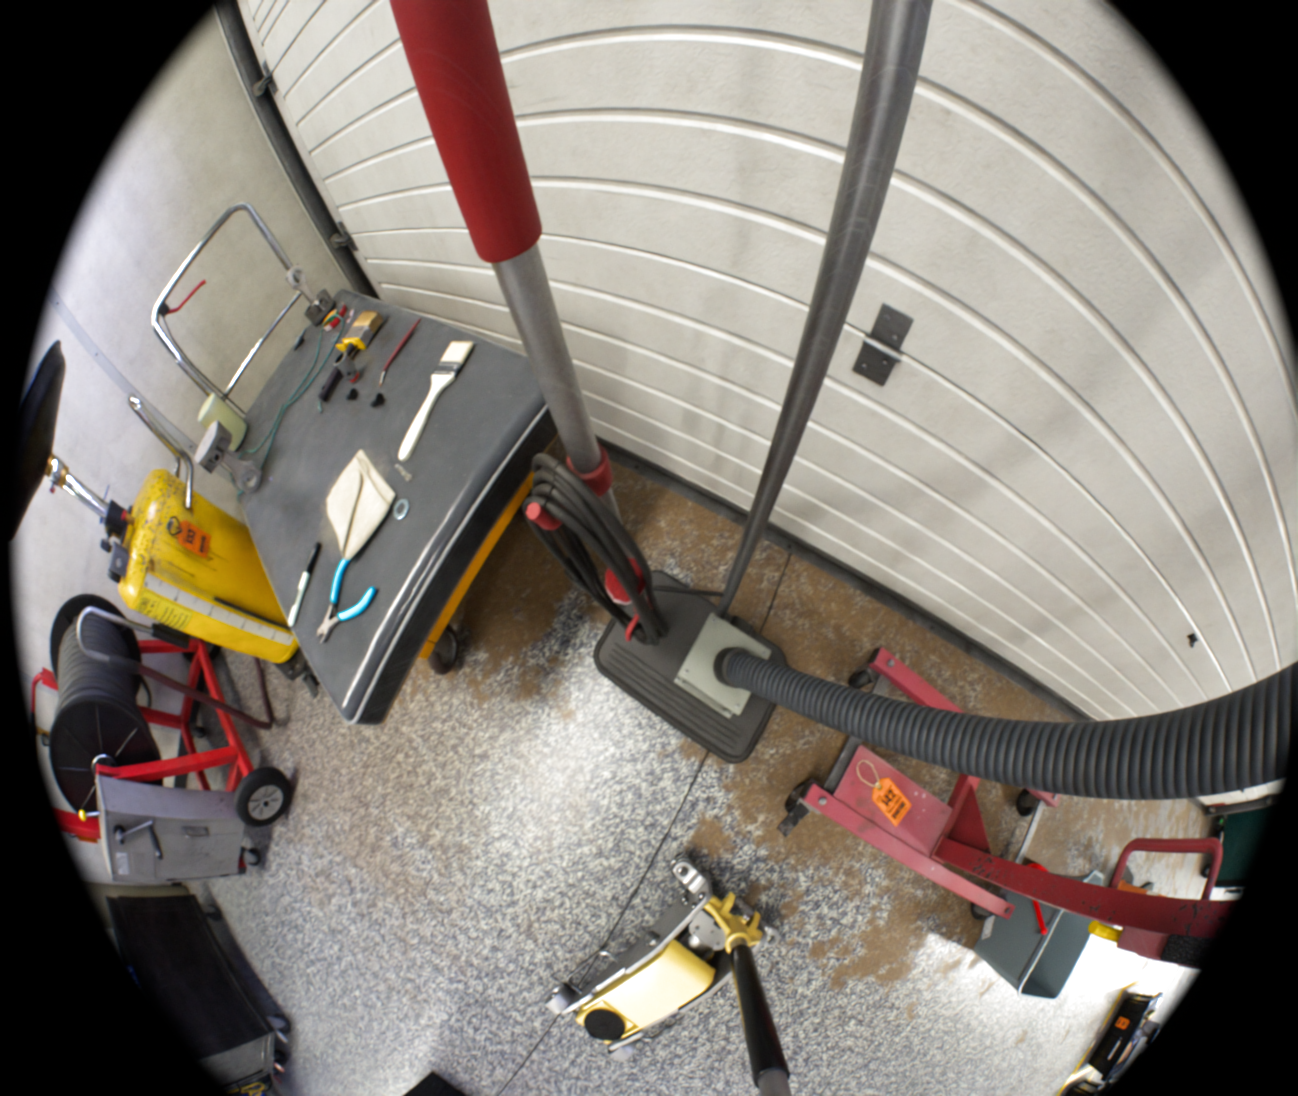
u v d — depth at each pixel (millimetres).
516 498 861
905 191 261
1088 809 608
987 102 134
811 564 972
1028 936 402
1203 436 128
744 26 189
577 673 911
